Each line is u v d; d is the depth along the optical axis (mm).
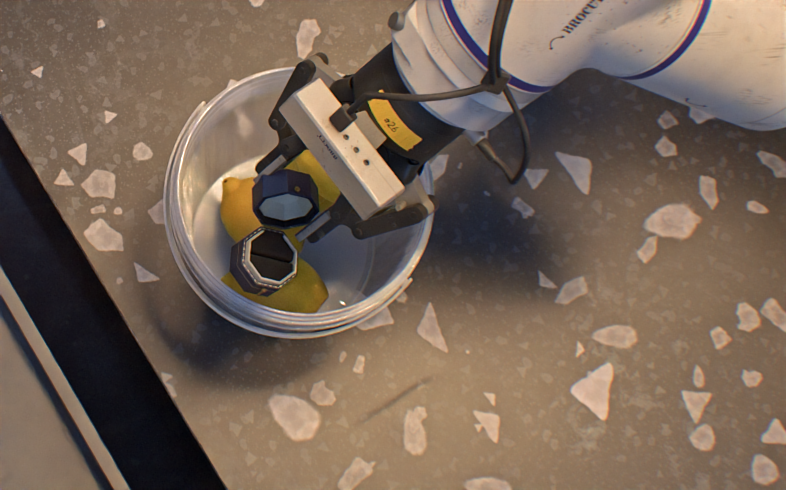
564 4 916
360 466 1345
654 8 926
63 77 1439
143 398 2212
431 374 1366
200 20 1454
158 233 1400
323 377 1365
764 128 1036
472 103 983
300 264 1319
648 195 1409
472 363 1368
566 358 1370
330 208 1116
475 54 958
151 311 1381
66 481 1340
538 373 1366
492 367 1368
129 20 1454
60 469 1343
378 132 1029
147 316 1380
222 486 2179
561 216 1404
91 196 1409
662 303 1383
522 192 1410
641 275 1389
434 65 980
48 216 2283
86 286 2255
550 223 1402
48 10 1456
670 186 1411
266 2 1459
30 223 2280
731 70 974
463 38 959
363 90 1037
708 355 1370
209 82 1438
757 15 967
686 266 1391
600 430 1353
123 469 2186
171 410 2208
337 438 1351
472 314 1380
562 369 1367
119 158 1418
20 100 1433
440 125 1015
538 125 1426
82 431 1322
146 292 1385
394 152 1040
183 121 1428
